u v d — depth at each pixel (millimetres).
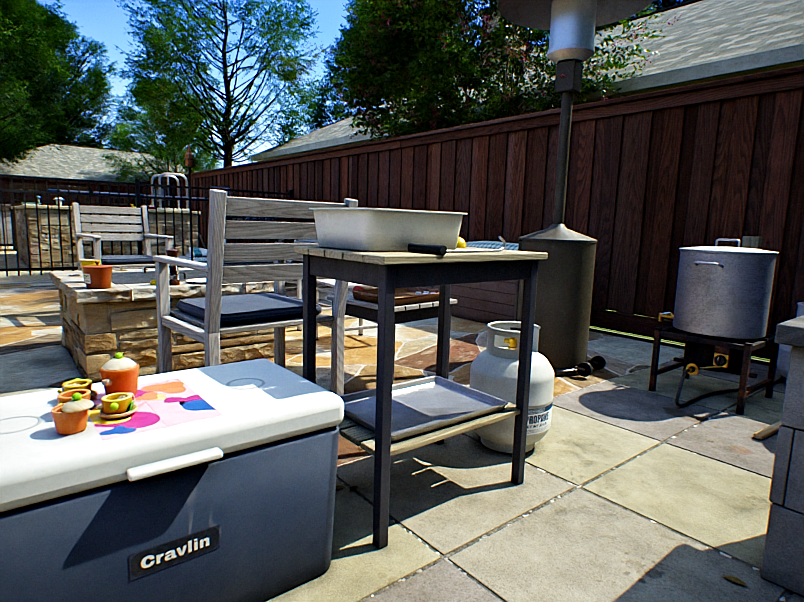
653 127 3903
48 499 826
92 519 865
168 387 1183
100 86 41696
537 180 4722
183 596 990
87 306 2441
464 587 1175
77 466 838
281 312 1940
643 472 1761
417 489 1603
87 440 894
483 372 1848
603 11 3020
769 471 1796
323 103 26957
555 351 2869
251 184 9603
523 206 4884
